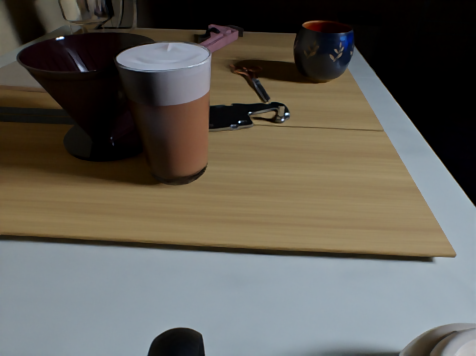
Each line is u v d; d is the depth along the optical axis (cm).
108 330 20.8
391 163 34.3
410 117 233.3
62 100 29.6
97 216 27.1
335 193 30.2
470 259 26.1
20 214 27.1
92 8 61.2
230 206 28.5
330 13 266.3
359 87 50.6
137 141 35.7
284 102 45.5
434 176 34.9
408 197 30.0
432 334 16.4
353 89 49.9
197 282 23.9
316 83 51.4
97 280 23.7
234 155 34.8
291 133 38.8
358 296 23.2
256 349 20.1
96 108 30.5
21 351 19.7
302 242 25.5
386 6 257.3
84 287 23.3
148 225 26.5
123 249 26.1
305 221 27.3
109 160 33.3
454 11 252.9
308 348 20.3
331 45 46.2
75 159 33.5
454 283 24.3
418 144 40.0
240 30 70.3
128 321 21.4
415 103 252.5
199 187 30.5
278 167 33.3
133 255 25.6
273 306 22.5
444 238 26.1
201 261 25.4
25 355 19.5
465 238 27.9
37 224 26.2
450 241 27.6
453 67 278.4
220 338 20.6
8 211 27.3
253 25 281.2
